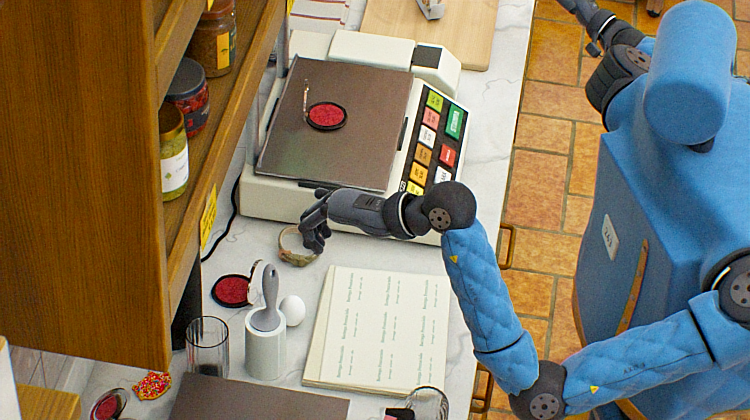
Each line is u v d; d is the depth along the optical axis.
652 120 2.053
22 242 1.680
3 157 1.597
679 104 2.023
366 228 2.056
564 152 4.160
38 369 2.094
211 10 1.969
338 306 2.437
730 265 2.060
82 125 1.547
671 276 2.138
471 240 2.008
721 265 2.065
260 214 2.580
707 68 2.018
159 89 1.543
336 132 2.607
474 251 2.012
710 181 2.125
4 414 1.227
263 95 2.846
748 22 4.666
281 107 2.649
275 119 2.604
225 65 2.027
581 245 2.532
